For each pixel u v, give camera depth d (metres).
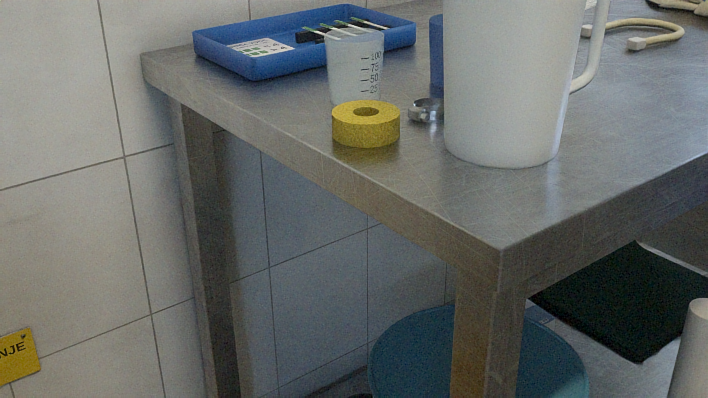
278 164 1.107
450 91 0.599
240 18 0.980
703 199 0.720
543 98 0.571
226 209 1.078
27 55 0.831
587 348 1.417
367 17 0.991
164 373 1.116
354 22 0.971
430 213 0.536
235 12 0.972
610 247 0.637
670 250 2.151
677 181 0.609
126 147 0.945
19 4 0.806
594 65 0.649
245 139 0.743
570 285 1.586
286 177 1.126
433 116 0.691
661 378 1.339
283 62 0.813
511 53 0.549
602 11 0.628
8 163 0.861
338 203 1.213
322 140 0.655
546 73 0.560
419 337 1.039
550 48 0.550
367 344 1.393
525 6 0.530
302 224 1.181
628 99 0.742
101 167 0.934
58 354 0.992
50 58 0.847
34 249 0.918
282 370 1.274
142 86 0.929
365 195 0.597
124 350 1.056
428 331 1.051
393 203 0.569
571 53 0.569
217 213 0.997
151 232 1.013
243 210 1.098
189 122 0.920
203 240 0.998
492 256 0.495
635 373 1.352
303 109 0.726
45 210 0.909
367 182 0.590
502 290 0.504
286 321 1.237
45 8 0.824
